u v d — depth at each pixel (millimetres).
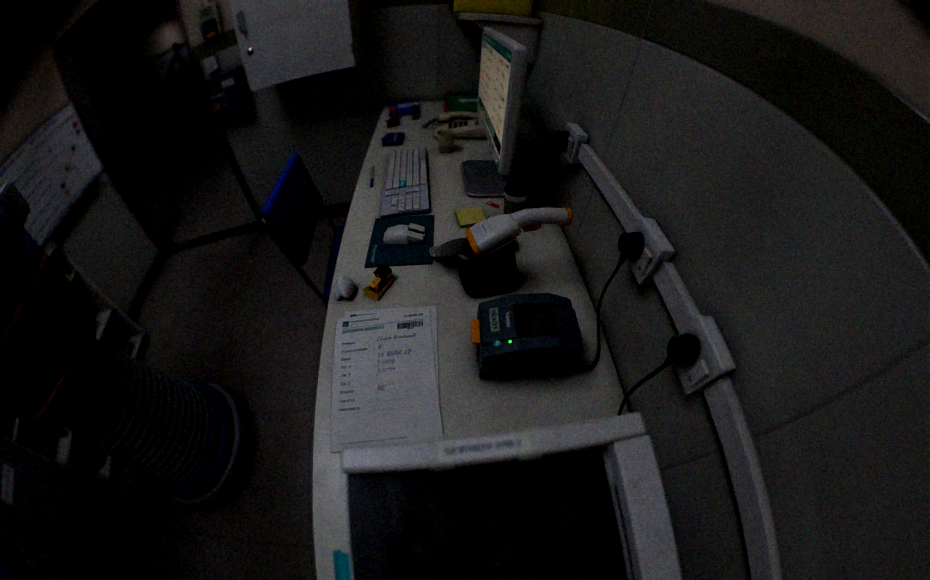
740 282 309
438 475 331
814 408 216
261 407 1262
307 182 936
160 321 1422
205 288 1570
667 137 374
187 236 1819
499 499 329
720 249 333
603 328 693
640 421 354
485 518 316
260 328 1463
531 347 517
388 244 764
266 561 944
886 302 129
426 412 568
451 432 557
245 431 1134
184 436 815
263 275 1640
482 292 695
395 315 664
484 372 581
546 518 327
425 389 589
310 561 980
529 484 343
